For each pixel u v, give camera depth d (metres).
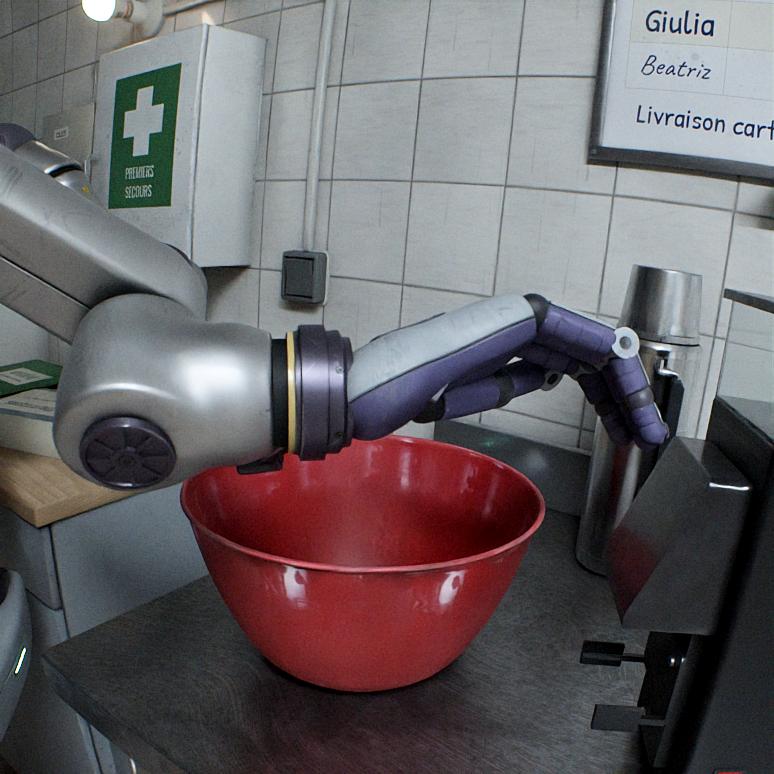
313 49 0.954
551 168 0.838
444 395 0.365
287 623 0.457
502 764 0.485
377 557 0.684
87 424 0.273
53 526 0.869
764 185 0.717
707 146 0.730
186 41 0.900
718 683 0.385
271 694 0.529
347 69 0.937
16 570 0.945
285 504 0.649
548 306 0.344
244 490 0.610
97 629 0.574
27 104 1.398
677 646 0.416
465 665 0.597
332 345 0.312
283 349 0.310
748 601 0.364
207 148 0.976
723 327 0.793
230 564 0.449
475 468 0.651
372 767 0.469
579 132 0.805
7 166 0.248
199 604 0.637
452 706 0.542
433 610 0.462
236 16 1.007
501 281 0.921
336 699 0.534
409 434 1.071
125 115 1.012
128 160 1.034
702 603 0.382
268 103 1.027
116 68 0.997
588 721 0.539
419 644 0.481
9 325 1.454
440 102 0.883
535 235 0.877
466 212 0.916
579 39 0.763
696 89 0.712
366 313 1.047
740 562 0.365
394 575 0.430
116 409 0.271
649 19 0.708
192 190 0.982
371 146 0.957
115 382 0.265
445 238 0.944
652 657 0.468
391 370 0.309
